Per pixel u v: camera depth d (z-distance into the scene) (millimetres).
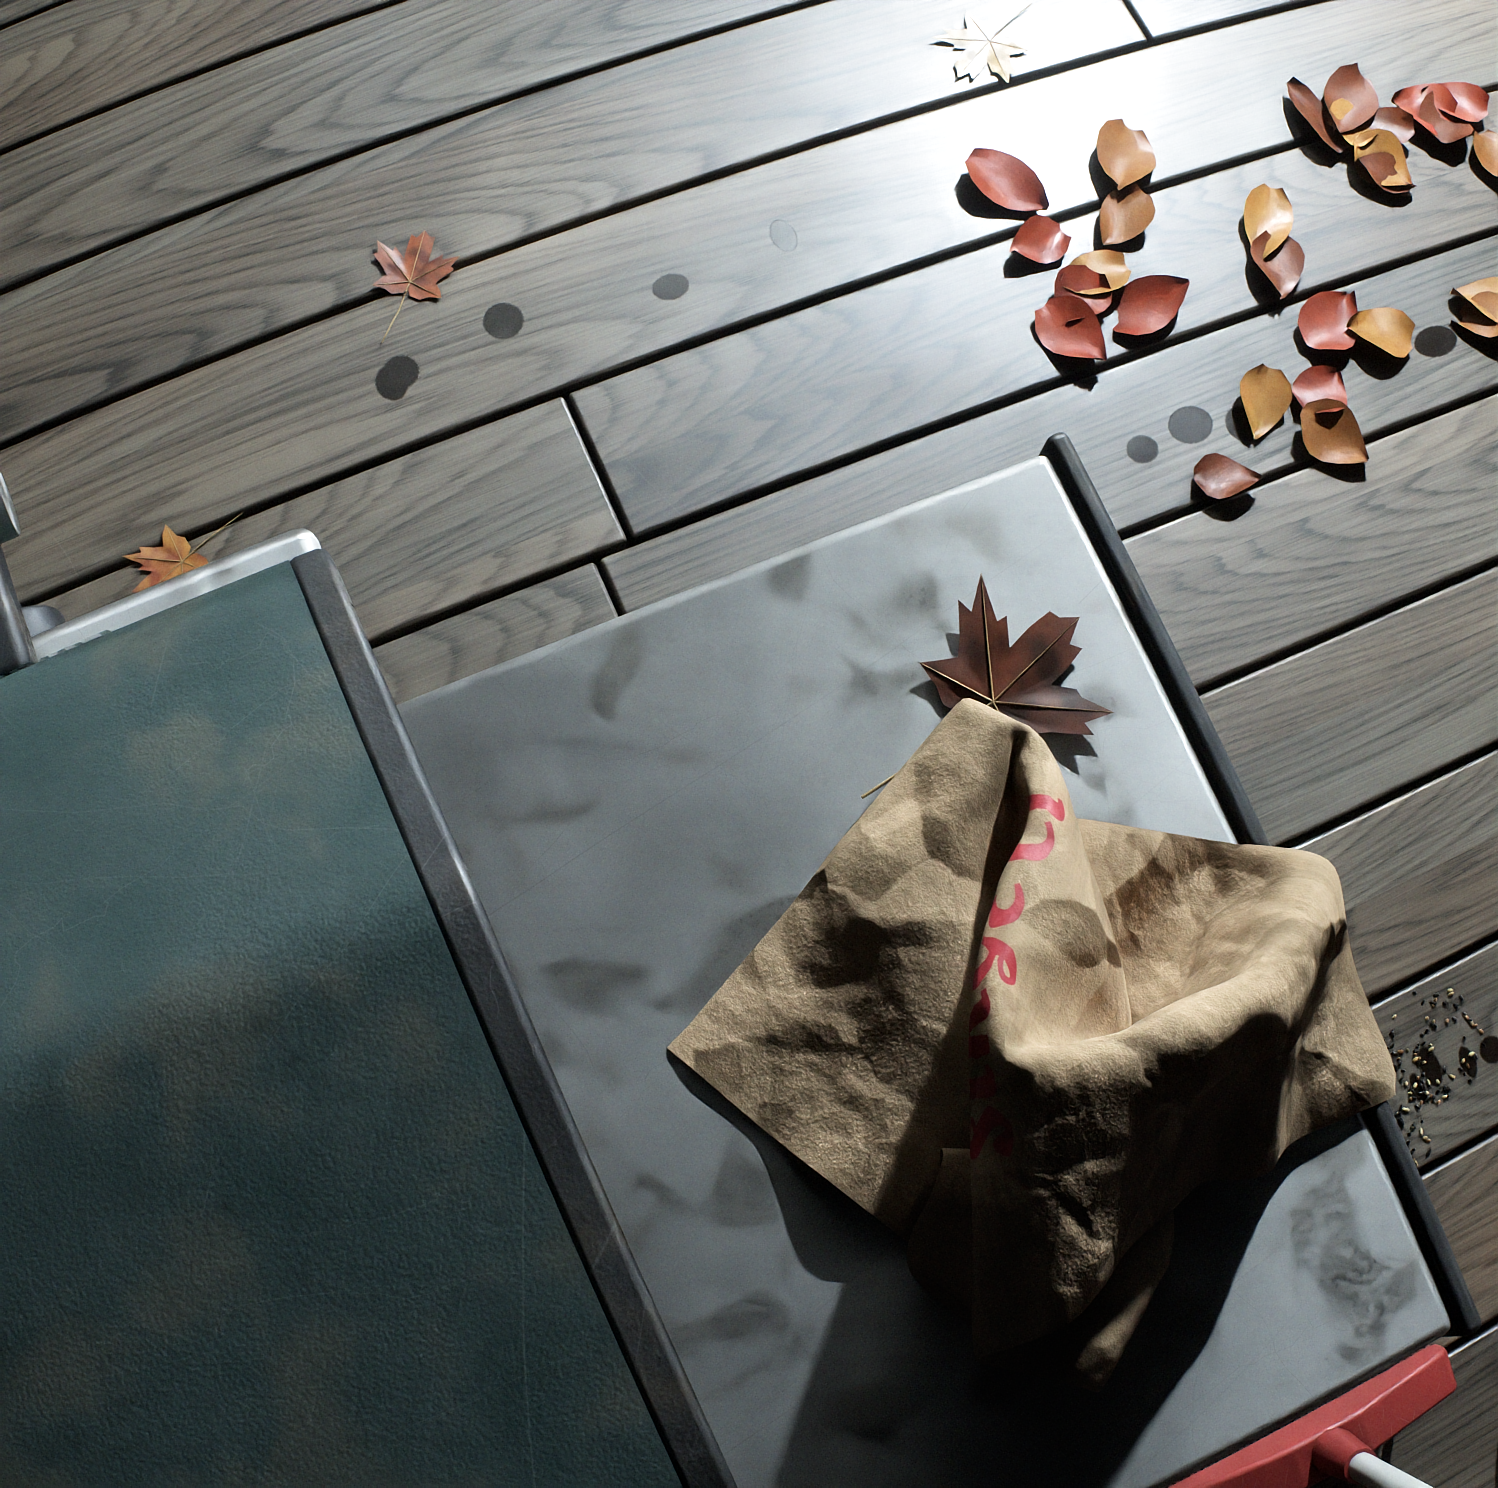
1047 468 834
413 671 1695
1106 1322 701
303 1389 470
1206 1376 745
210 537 1707
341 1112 488
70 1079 485
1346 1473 1389
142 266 1770
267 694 552
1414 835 1730
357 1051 493
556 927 770
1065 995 719
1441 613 1786
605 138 1838
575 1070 757
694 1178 750
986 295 1827
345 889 508
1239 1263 758
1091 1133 676
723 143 1846
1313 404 1804
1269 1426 743
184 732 547
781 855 784
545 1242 485
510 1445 471
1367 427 1827
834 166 1849
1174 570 1773
